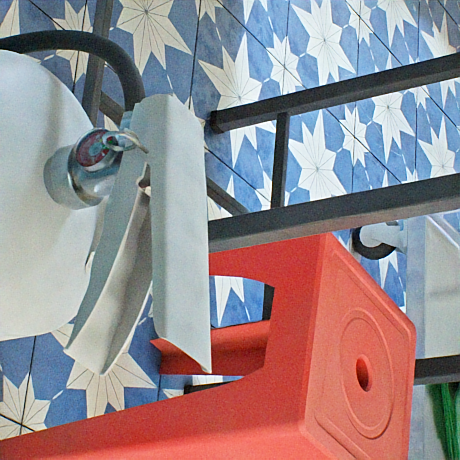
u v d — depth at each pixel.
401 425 1.766
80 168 0.919
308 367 1.586
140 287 0.881
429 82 2.197
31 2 2.018
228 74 2.479
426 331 2.642
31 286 0.921
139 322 2.102
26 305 0.923
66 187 0.921
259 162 2.519
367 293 1.752
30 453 1.703
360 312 1.727
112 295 0.872
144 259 0.892
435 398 2.619
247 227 1.588
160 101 0.899
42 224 0.928
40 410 1.867
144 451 1.632
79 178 0.920
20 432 1.826
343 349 1.666
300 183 2.643
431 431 2.575
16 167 0.917
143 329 2.107
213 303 2.294
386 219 1.513
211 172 2.366
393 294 2.914
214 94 2.423
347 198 1.527
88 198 0.932
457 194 1.451
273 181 2.264
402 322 1.823
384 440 1.714
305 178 2.665
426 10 3.381
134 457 1.643
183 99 2.331
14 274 0.909
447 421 2.634
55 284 0.940
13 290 0.911
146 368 2.095
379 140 2.999
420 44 3.307
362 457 1.657
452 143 3.369
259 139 2.535
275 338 1.628
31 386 1.860
